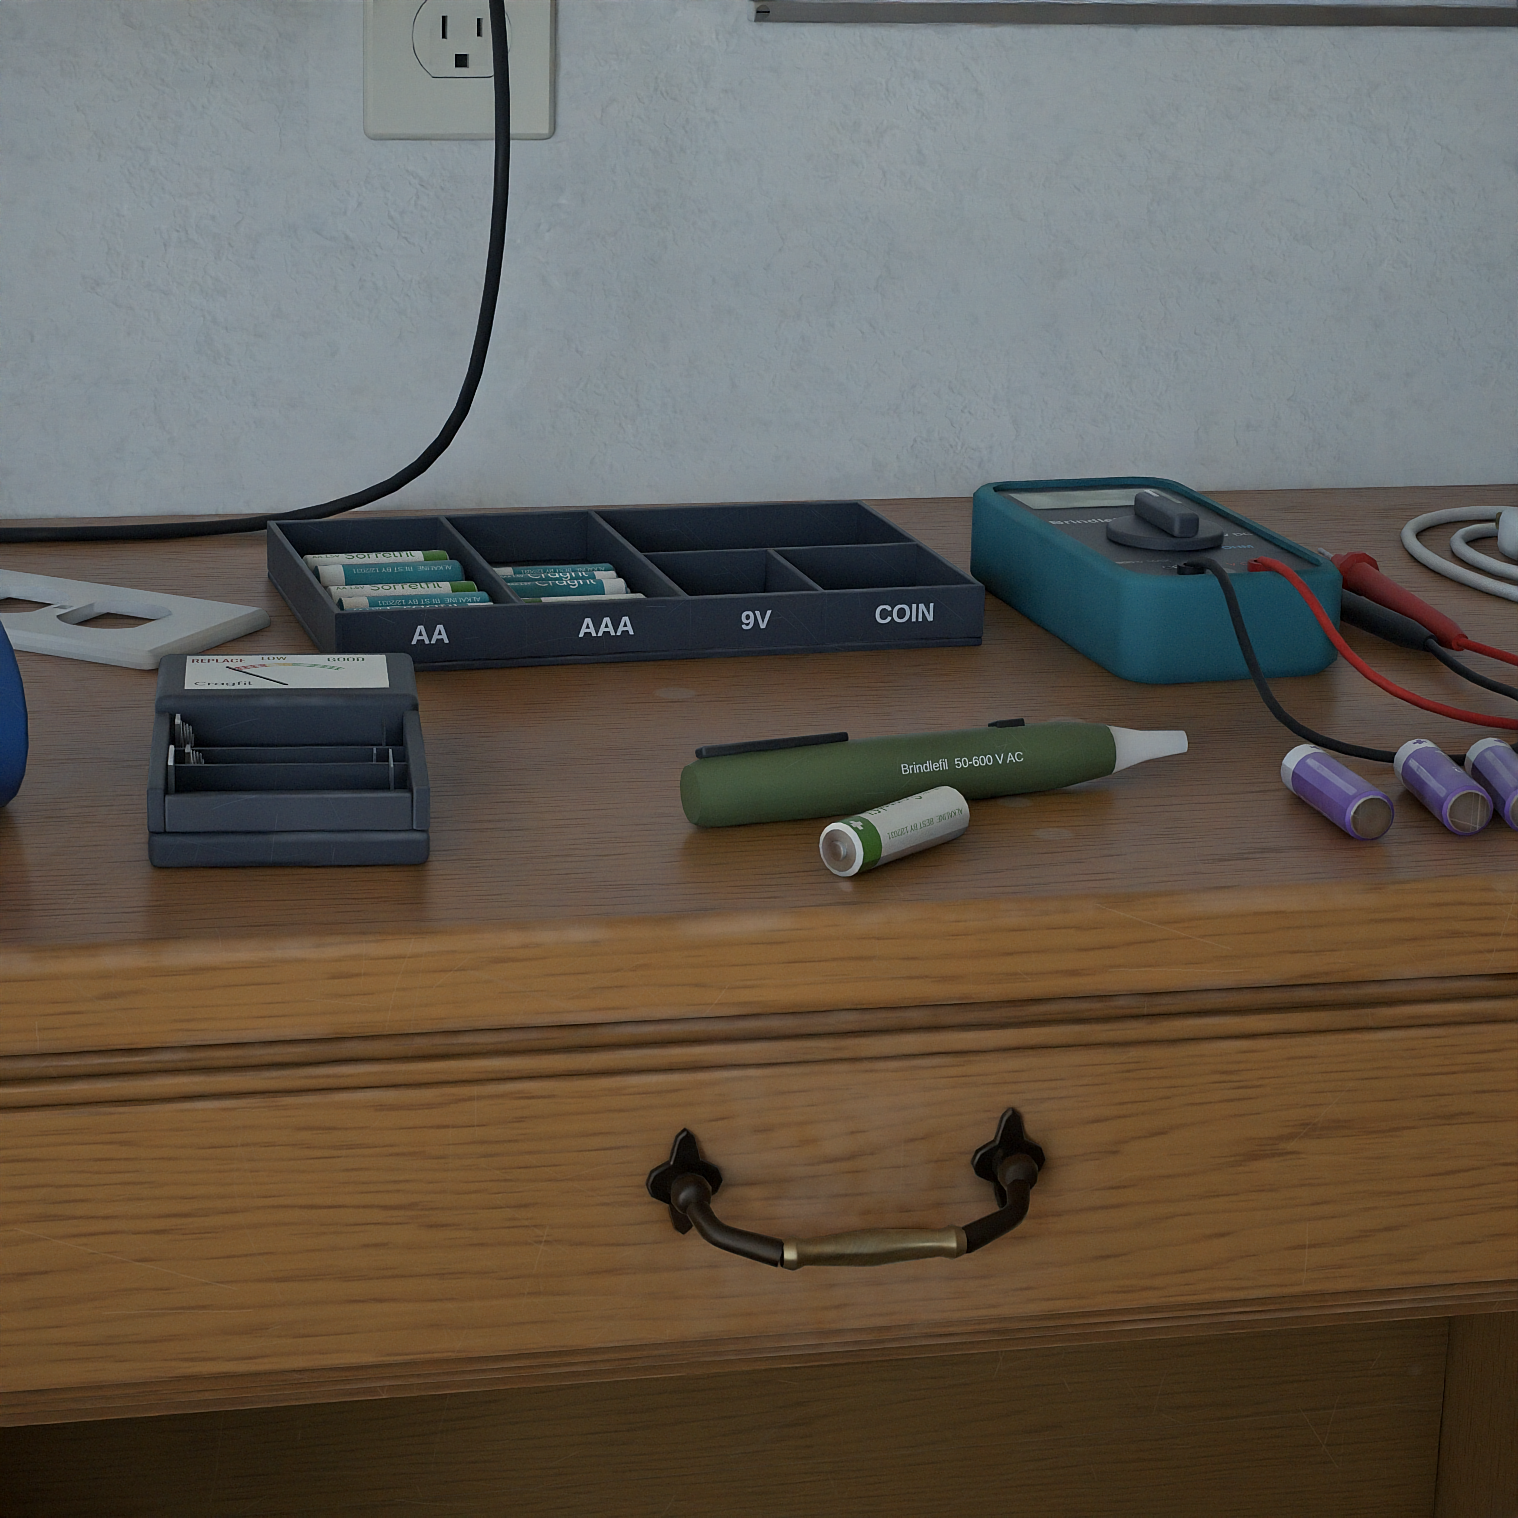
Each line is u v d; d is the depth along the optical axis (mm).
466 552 1244
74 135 1342
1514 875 998
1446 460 1499
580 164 1387
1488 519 1423
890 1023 976
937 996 965
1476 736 1127
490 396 1403
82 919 930
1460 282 1479
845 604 1199
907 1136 976
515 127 1372
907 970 960
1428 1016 1006
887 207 1418
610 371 1411
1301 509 1432
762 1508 1529
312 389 1387
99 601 1219
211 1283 943
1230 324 1462
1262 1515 1584
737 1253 945
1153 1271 1003
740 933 947
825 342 1427
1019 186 1427
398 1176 946
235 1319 947
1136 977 975
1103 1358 1546
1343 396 1481
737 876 977
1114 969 973
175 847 967
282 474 1393
